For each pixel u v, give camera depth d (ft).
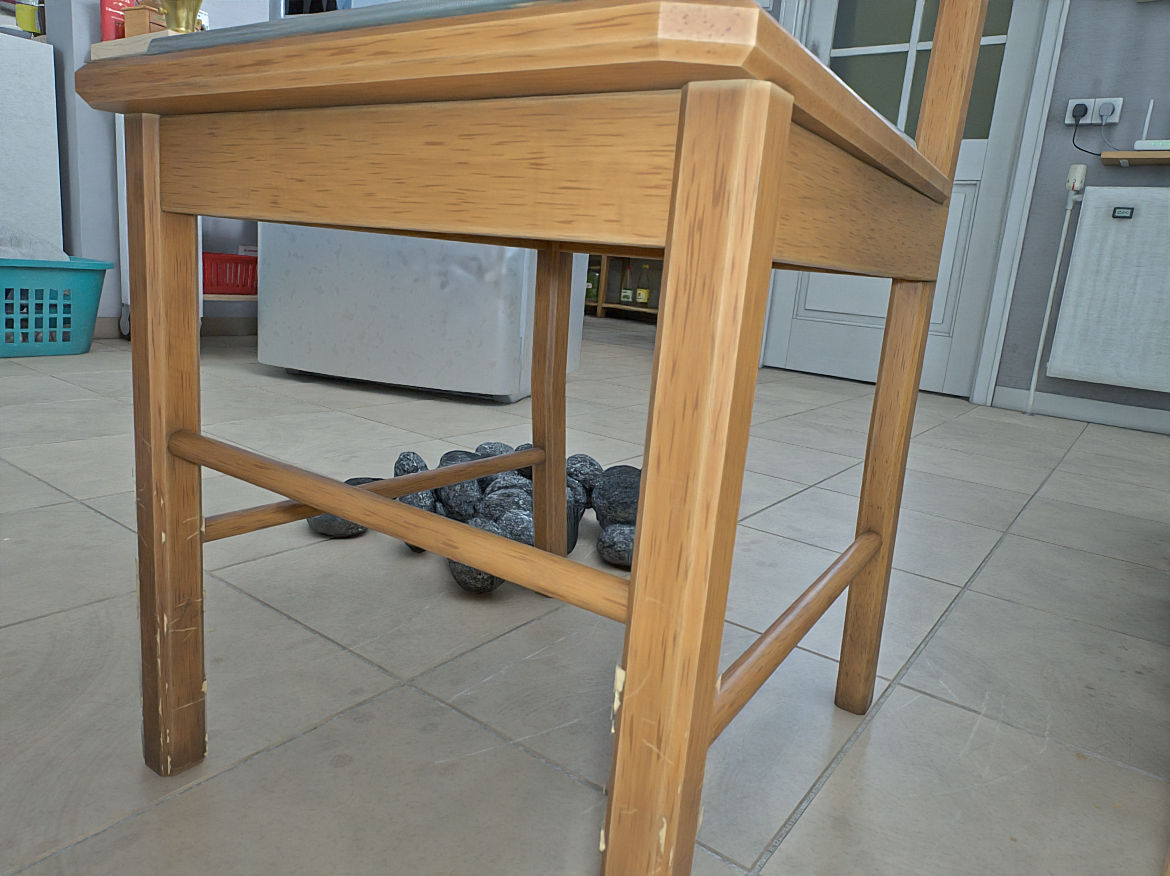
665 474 0.965
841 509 4.459
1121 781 2.126
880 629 2.294
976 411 8.705
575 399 7.246
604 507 3.456
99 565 2.900
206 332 9.278
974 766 2.135
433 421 5.801
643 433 6.028
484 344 6.348
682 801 1.042
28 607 2.545
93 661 2.268
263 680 2.247
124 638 2.408
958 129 1.910
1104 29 8.174
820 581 1.768
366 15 1.142
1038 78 8.527
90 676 2.192
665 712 1.008
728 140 0.868
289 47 1.092
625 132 0.962
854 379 10.730
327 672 2.318
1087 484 5.625
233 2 8.831
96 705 2.064
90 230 8.118
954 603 3.265
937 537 4.103
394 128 1.179
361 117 1.215
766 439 6.208
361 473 4.340
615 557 3.281
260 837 1.663
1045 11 8.453
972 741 2.254
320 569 3.036
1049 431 7.789
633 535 3.297
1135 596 3.507
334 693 2.214
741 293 0.899
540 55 0.869
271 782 1.832
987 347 9.125
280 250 6.667
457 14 1.044
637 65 0.831
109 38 7.594
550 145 1.026
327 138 1.264
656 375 0.960
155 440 1.655
